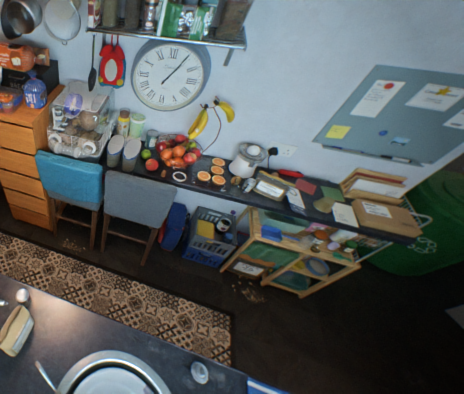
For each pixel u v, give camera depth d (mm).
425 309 1900
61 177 1623
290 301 1946
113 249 2253
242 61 1309
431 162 1311
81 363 947
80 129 1823
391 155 1354
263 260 1808
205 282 2049
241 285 2031
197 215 2039
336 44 1136
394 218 1336
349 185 1492
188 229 2222
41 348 982
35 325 1037
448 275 2073
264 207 1470
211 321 1853
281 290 2002
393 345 1746
